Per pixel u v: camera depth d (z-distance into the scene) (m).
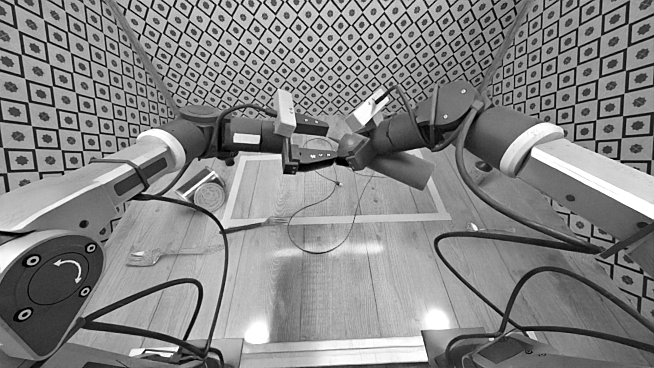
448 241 0.632
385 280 0.570
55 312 0.156
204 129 0.330
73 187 0.185
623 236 0.158
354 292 0.554
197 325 0.518
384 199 0.729
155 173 0.257
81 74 0.611
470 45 0.835
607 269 0.565
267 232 0.665
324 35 0.795
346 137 0.431
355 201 0.728
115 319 0.531
